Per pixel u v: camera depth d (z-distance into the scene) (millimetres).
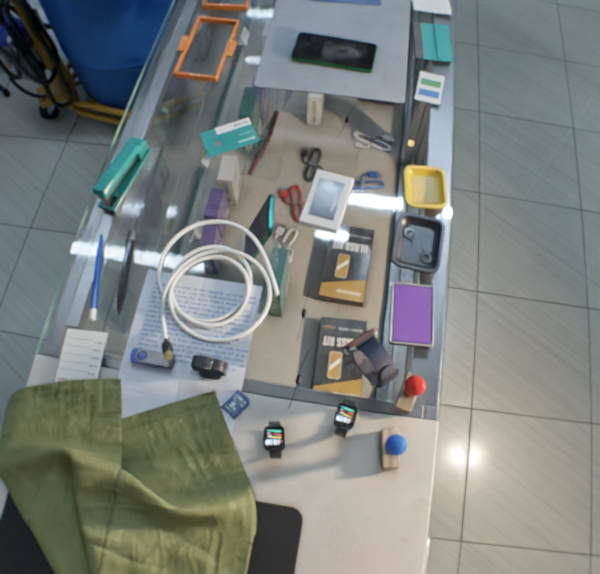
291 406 686
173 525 618
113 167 782
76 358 705
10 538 610
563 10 2356
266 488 645
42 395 685
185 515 603
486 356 1687
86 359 705
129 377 698
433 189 812
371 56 914
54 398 683
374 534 622
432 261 762
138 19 1589
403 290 739
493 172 1969
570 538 1461
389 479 649
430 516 1494
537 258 1825
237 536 615
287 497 640
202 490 637
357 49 921
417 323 720
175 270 751
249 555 607
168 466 651
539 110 2096
